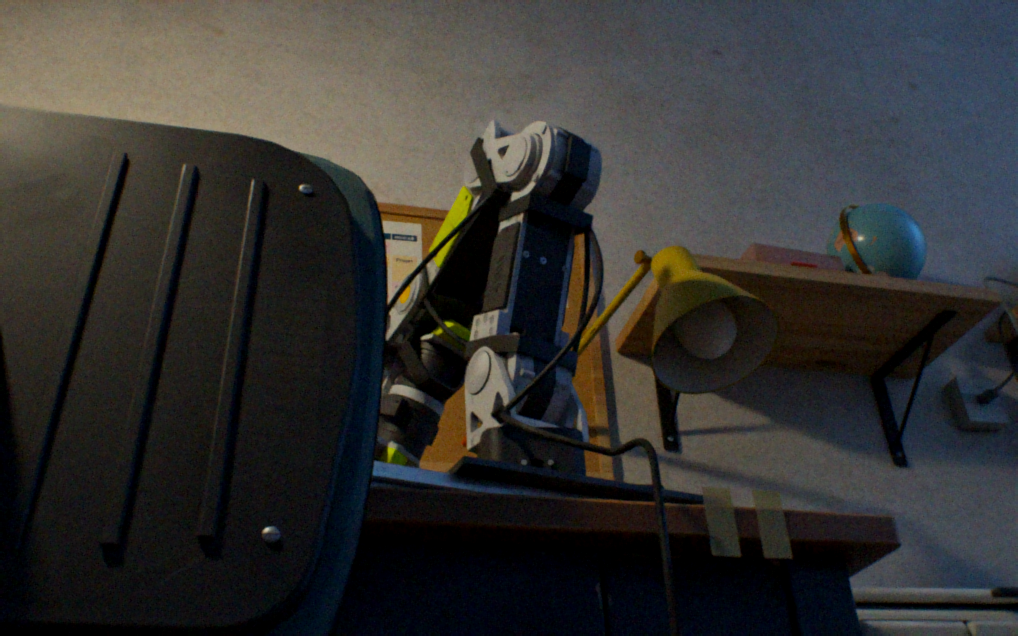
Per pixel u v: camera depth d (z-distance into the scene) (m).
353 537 0.464
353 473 0.479
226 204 0.550
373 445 0.503
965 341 1.456
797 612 0.604
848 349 1.305
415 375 0.926
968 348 1.450
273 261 0.531
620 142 1.515
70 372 0.460
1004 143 1.754
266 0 1.505
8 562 0.397
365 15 1.539
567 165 0.819
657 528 0.586
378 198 1.342
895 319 1.243
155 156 0.561
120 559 0.409
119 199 0.534
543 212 0.822
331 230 0.555
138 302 0.494
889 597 0.788
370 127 1.410
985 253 1.576
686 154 1.536
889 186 1.610
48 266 0.495
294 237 0.546
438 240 0.948
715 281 0.930
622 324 1.321
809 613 0.606
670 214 1.455
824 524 0.614
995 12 1.997
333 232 0.555
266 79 1.415
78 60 1.352
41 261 0.496
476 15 1.601
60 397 0.450
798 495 1.238
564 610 0.573
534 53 1.583
